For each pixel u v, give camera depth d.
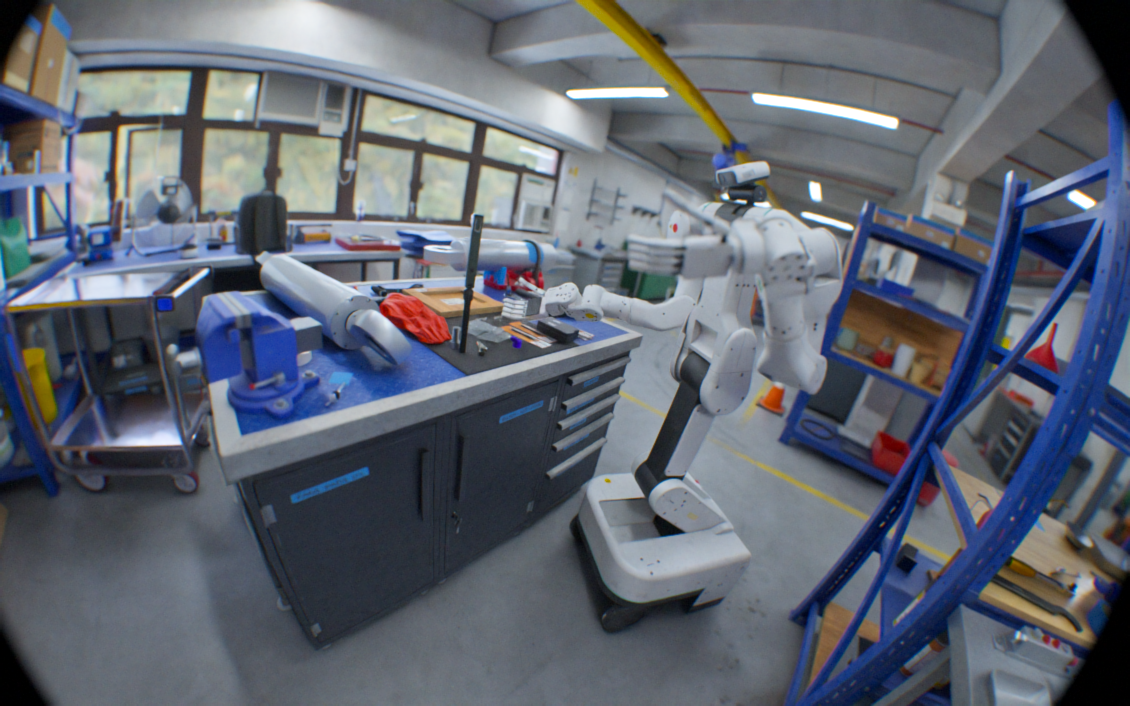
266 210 1.921
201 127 1.820
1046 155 1.129
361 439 0.696
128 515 0.924
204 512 1.138
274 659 0.760
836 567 1.087
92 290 0.838
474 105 3.132
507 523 1.365
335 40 1.903
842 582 1.066
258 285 2.554
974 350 0.760
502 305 1.505
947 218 1.904
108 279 0.968
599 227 5.898
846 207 5.262
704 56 2.615
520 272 1.985
